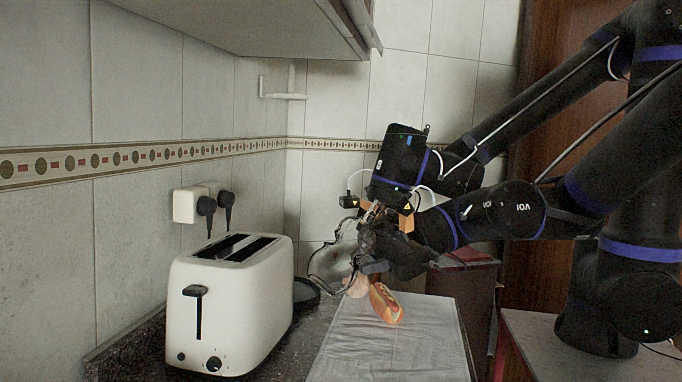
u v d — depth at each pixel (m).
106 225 0.687
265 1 0.588
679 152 0.621
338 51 0.952
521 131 1.110
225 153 1.091
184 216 0.849
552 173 1.912
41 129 0.553
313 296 1.061
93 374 0.656
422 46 1.749
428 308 1.066
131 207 0.744
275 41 0.879
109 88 0.667
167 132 0.832
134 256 0.764
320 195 1.685
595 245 1.117
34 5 0.528
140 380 0.710
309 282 1.142
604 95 1.944
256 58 1.242
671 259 0.915
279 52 1.016
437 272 1.481
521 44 1.929
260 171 1.353
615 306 0.934
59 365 0.616
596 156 0.711
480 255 1.591
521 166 1.848
